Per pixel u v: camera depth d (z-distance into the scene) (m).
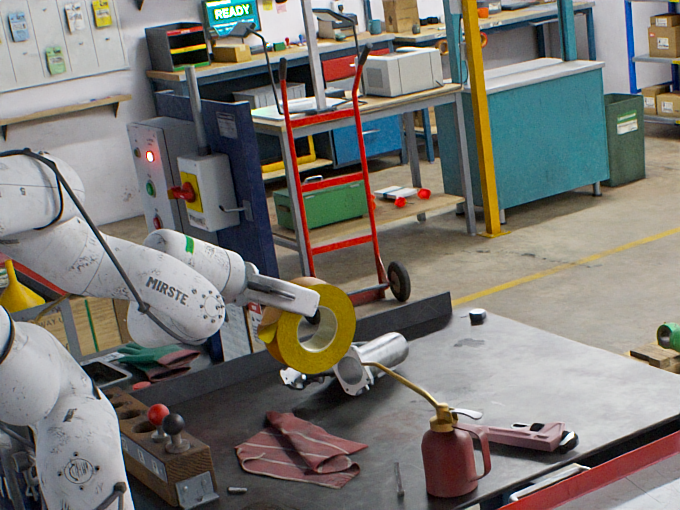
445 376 2.485
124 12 8.477
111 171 8.686
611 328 5.614
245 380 2.596
